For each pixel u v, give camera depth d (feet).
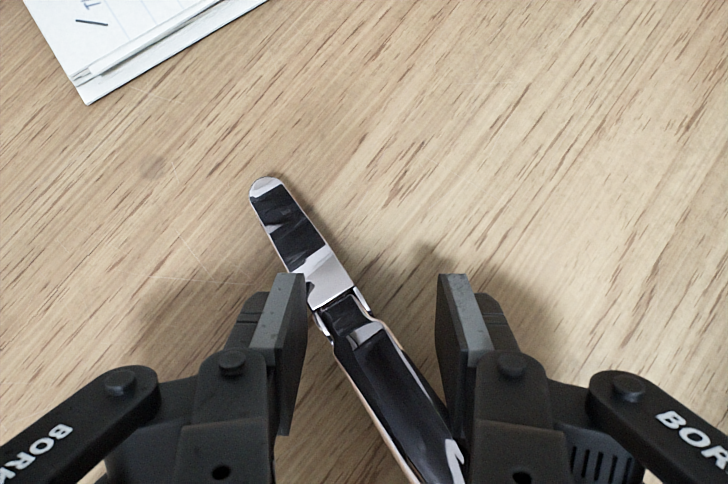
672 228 0.566
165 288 0.563
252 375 0.300
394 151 0.598
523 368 0.294
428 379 0.532
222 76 0.629
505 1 0.647
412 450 0.359
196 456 0.221
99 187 0.596
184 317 0.555
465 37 0.635
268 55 0.635
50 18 0.606
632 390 0.275
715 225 0.566
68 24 0.603
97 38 0.597
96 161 0.604
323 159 0.597
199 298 0.560
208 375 0.300
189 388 0.315
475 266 0.561
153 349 0.547
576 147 0.594
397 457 0.364
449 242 0.569
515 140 0.598
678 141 0.593
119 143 0.609
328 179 0.591
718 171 0.582
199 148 0.605
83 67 0.588
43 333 0.554
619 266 0.557
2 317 0.559
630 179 0.582
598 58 0.623
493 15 0.642
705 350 0.532
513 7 0.644
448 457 0.349
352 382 0.412
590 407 0.284
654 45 0.626
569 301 0.549
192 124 0.613
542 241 0.566
